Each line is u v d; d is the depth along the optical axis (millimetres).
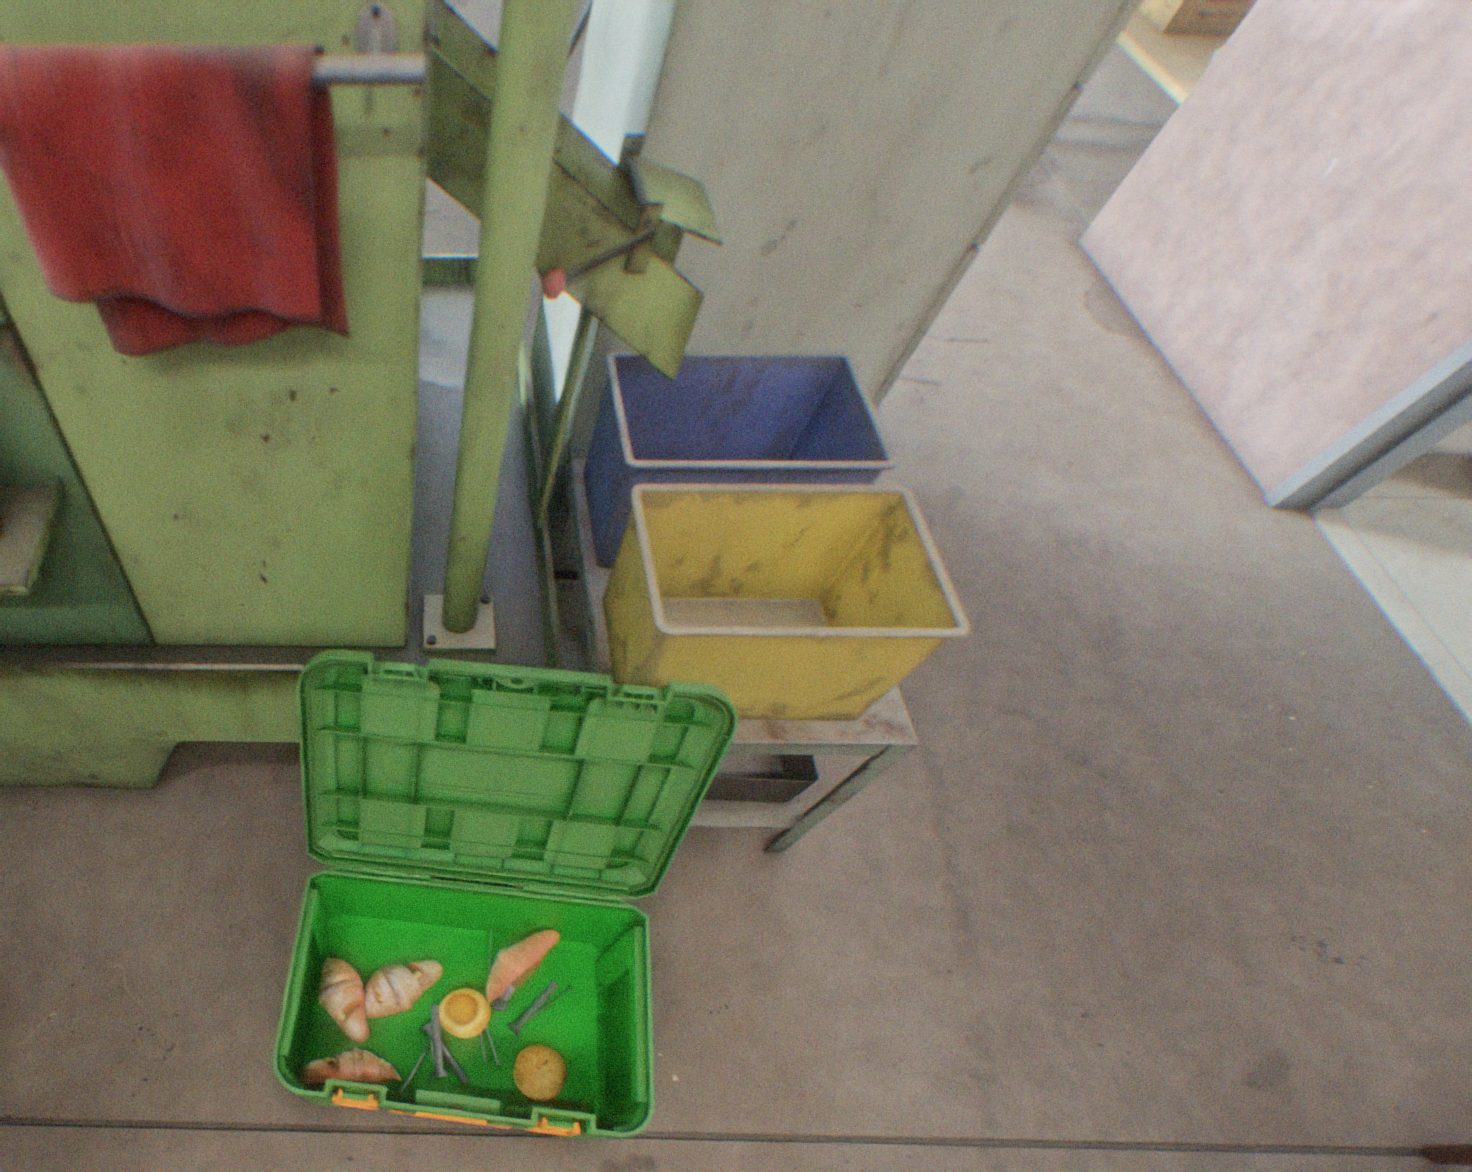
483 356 598
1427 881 1040
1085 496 1391
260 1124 920
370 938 1009
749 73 673
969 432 1476
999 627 1253
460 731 738
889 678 733
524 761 757
